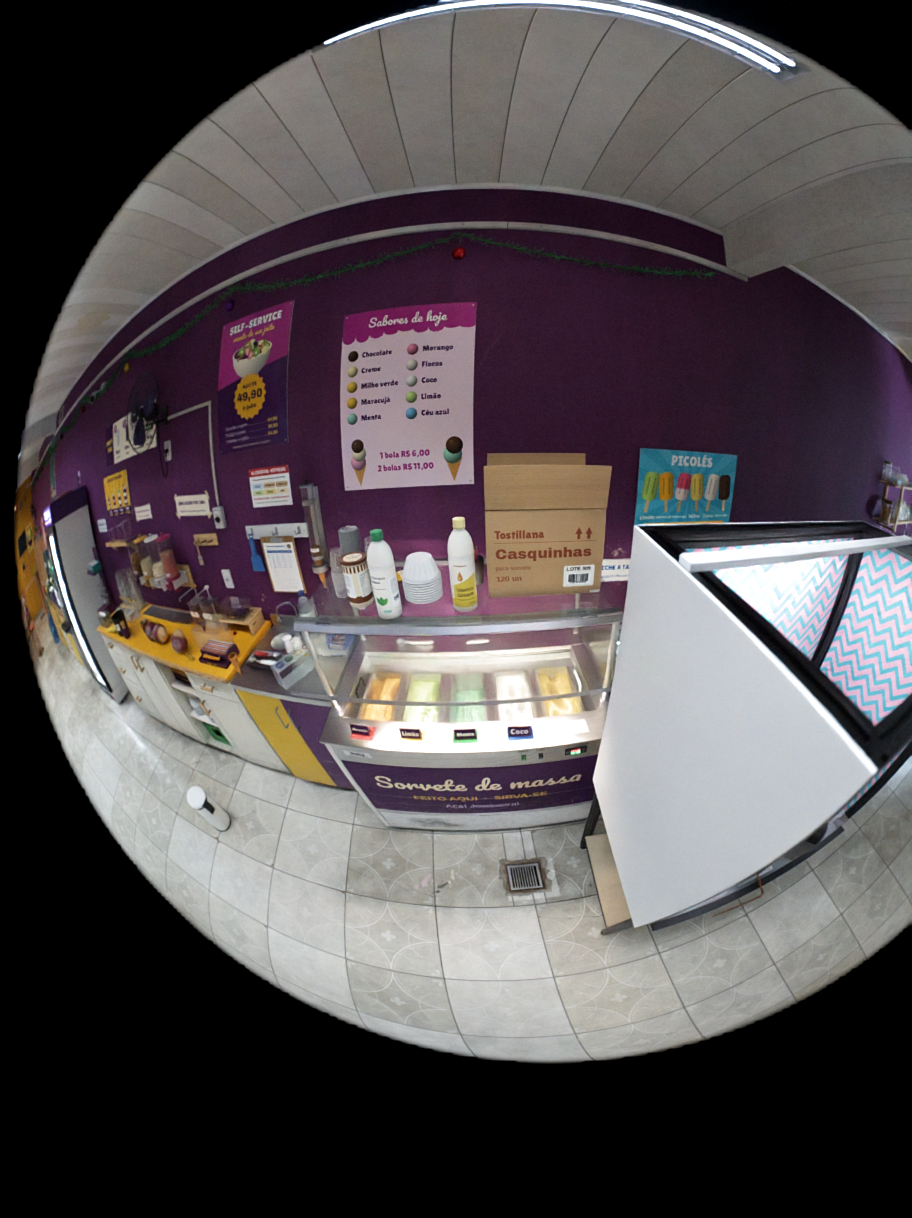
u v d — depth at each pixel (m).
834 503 1.953
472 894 0.867
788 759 0.218
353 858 0.897
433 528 1.501
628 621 0.711
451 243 1.102
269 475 1.253
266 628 1.388
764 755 0.254
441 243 1.093
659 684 0.540
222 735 1.196
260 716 1.033
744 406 1.588
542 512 1.068
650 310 1.355
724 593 0.418
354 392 1.240
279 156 0.328
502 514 1.051
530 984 0.361
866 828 0.711
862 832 0.703
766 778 0.239
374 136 0.478
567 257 1.215
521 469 0.992
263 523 1.312
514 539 1.080
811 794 0.171
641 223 1.188
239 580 1.357
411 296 1.159
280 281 0.954
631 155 0.746
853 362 1.633
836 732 0.172
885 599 0.675
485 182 0.983
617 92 0.367
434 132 0.558
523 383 1.379
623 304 1.329
